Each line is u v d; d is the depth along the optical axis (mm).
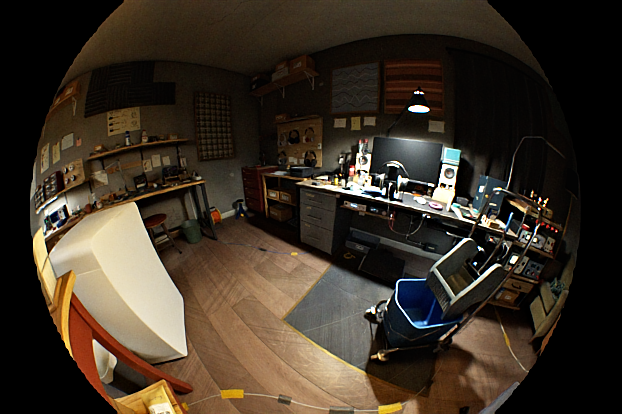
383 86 1168
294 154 2113
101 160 760
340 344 722
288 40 1151
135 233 527
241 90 1948
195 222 1740
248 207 2659
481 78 526
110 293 248
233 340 710
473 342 465
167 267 1197
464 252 531
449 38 530
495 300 595
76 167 449
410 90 997
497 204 652
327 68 1414
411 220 1426
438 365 451
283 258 1499
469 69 554
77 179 487
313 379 535
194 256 1420
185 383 357
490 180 662
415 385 397
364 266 1297
